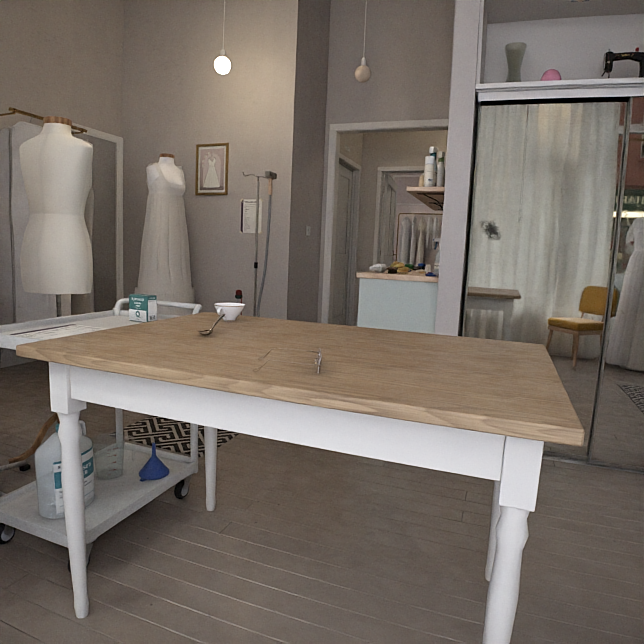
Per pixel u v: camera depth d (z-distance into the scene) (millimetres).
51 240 2025
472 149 2474
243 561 1552
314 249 4799
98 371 1110
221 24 4213
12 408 2853
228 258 4458
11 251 3393
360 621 1308
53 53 3903
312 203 4644
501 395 877
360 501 1979
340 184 5626
